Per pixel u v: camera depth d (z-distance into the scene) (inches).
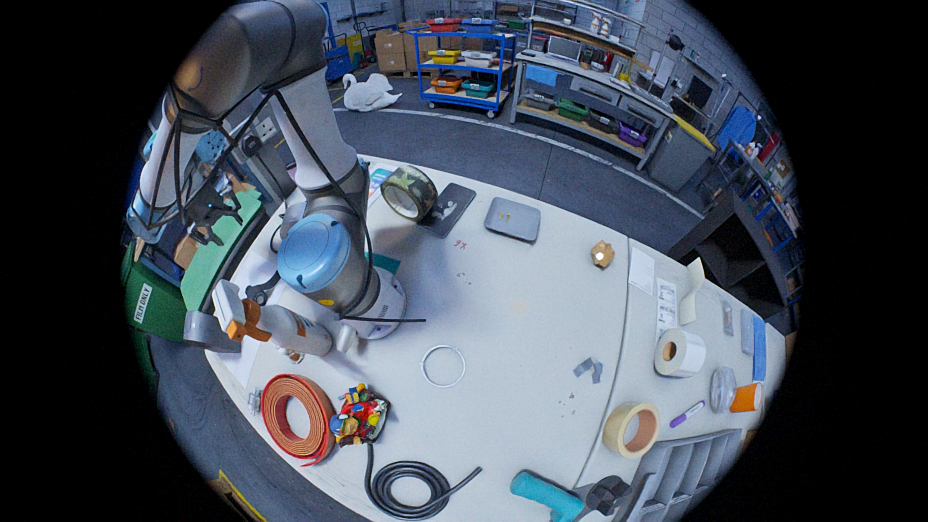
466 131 75.29
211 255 17.30
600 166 67.92
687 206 61.59
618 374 12.11
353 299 9.65
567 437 10.27
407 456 9.89
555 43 54.21
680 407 9.69
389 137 74.45
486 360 13.08
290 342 9.22
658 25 48.08
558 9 120.99
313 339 11.07
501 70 59.84
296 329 9.66
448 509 7.88
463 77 80.53
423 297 15.10
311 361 12.52
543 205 19.19
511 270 16.09
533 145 71.62
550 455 9.74
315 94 5.87
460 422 11.15
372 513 7.17
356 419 9.08
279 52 2.78
